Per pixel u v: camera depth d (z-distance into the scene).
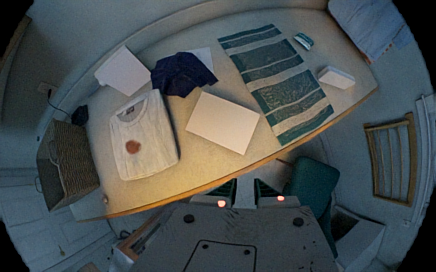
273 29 0.435
